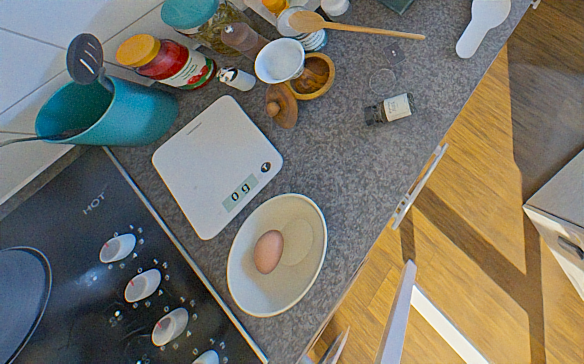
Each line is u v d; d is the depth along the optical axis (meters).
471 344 0.912
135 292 0.442
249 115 0.604
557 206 0.947
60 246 0.485
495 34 0.720
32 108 0.485
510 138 1.417
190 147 0.555
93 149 0.558
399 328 0.693
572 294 1.138
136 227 0.501
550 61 1.627
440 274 1.154
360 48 0.688
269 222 0.496
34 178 0.536
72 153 0.558
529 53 1.647
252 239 0.475
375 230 0.515
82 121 0.521
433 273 1.155
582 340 1.075
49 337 0.432
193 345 0.433
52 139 0.455
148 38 0.516
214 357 0.423
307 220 0.511
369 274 1.146
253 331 0.447
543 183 1.326
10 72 0.440
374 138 0.591
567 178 1.117
